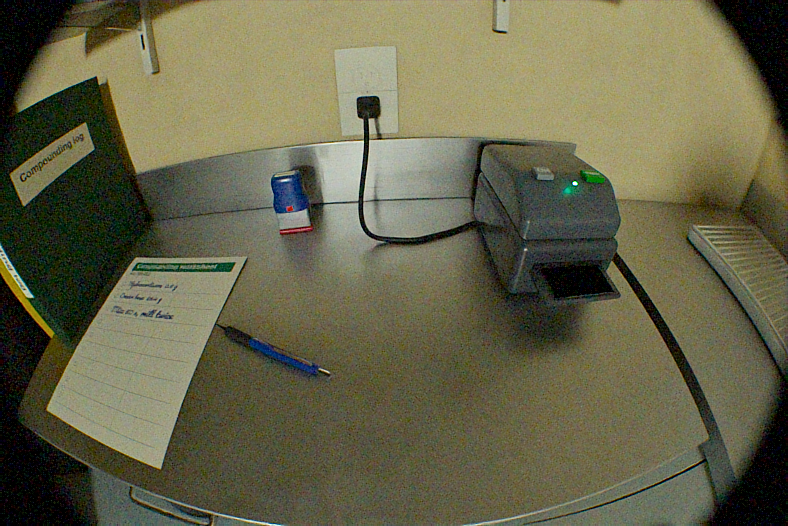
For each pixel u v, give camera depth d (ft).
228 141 1.364
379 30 1.086
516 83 1.237
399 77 1.227
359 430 0.734
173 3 0.860
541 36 1.078
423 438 0.713
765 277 0.997
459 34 1.098
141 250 1.362
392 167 1.485
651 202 1.619
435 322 1.002
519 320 0.990
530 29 1.061
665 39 0.960
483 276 1.157
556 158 1.057
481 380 0.833
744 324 0.819
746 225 1.454
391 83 1.229
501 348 0.911
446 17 1.049
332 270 1.206
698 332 0.849
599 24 0.994
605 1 0.907
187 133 1.305
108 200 1.179
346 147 1.407
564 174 0.926
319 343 0.948
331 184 1.530
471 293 1.093
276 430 0.725
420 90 1.269
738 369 0.674
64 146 0.822
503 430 0.712
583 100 1.265
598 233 0.910
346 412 0.773
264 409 0.770
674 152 1.402
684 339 0.840
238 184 1.493
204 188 1.488
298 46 1.107
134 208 1.401
